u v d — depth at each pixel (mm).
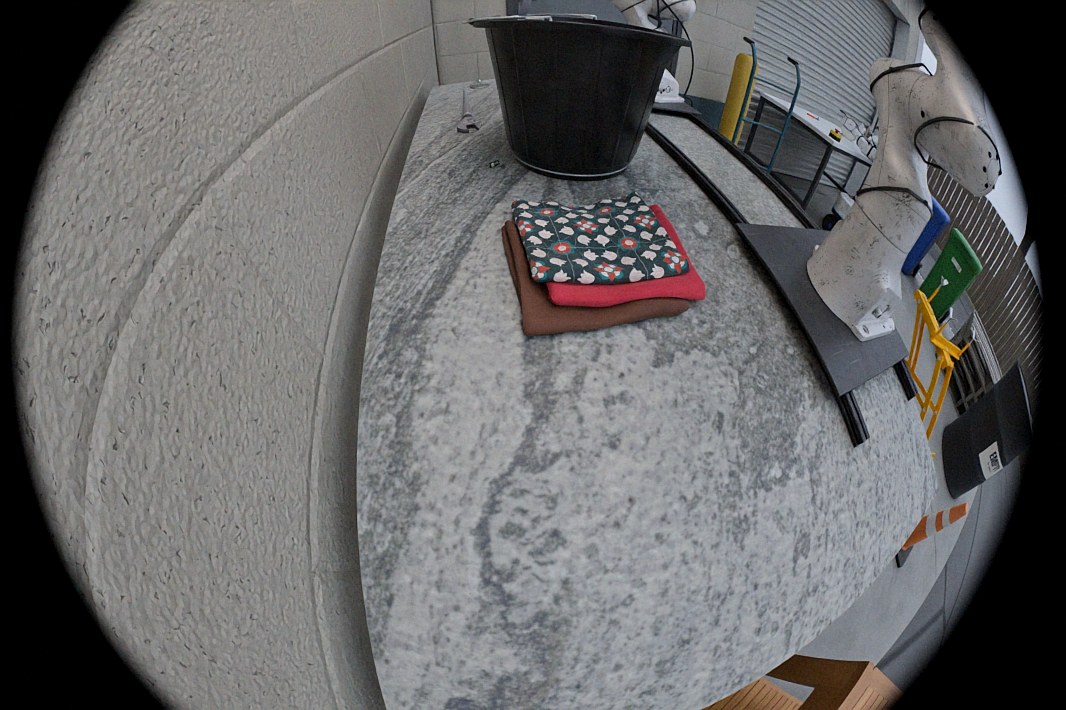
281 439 200
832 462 245
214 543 98
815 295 349
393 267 405
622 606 199
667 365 323
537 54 332
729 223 470
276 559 147
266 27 129
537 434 286
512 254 398
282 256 228
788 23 1116
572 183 514
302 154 249
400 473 264
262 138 179
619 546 229
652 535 232
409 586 208
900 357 286
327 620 168
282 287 228
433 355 332
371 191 474
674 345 337
